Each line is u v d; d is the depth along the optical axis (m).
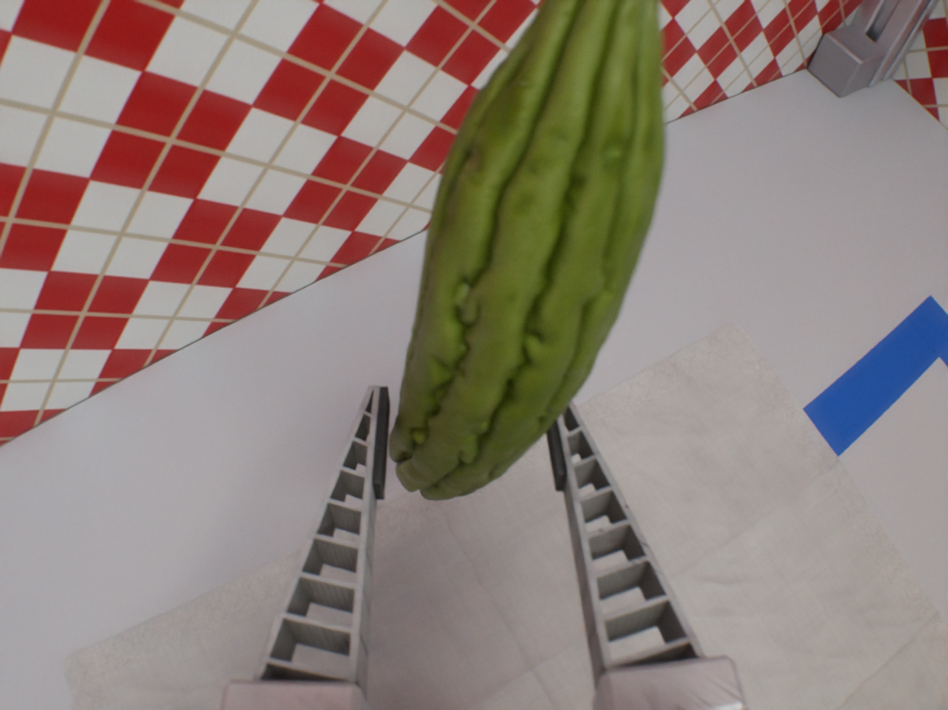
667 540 0.278
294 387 0.305
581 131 0.075
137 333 0.284
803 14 0.378
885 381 0.321
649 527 0.280
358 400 0.303
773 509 0.285
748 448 0.299
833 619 0.262
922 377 0.323
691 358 0.321
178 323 0.296
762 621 0.262
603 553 0.139
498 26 0.259
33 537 0.263
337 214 0.301
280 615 0.120
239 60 0.206
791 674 0.251
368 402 0.167
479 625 0.258
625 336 0.325
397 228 0.336
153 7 0.172
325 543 0.134
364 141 0.272
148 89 0.194
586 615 0.127
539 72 0.073
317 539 0.134
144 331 0.286
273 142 0.244
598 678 0.115
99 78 0.180
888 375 0.322
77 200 0.210
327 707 0.104
